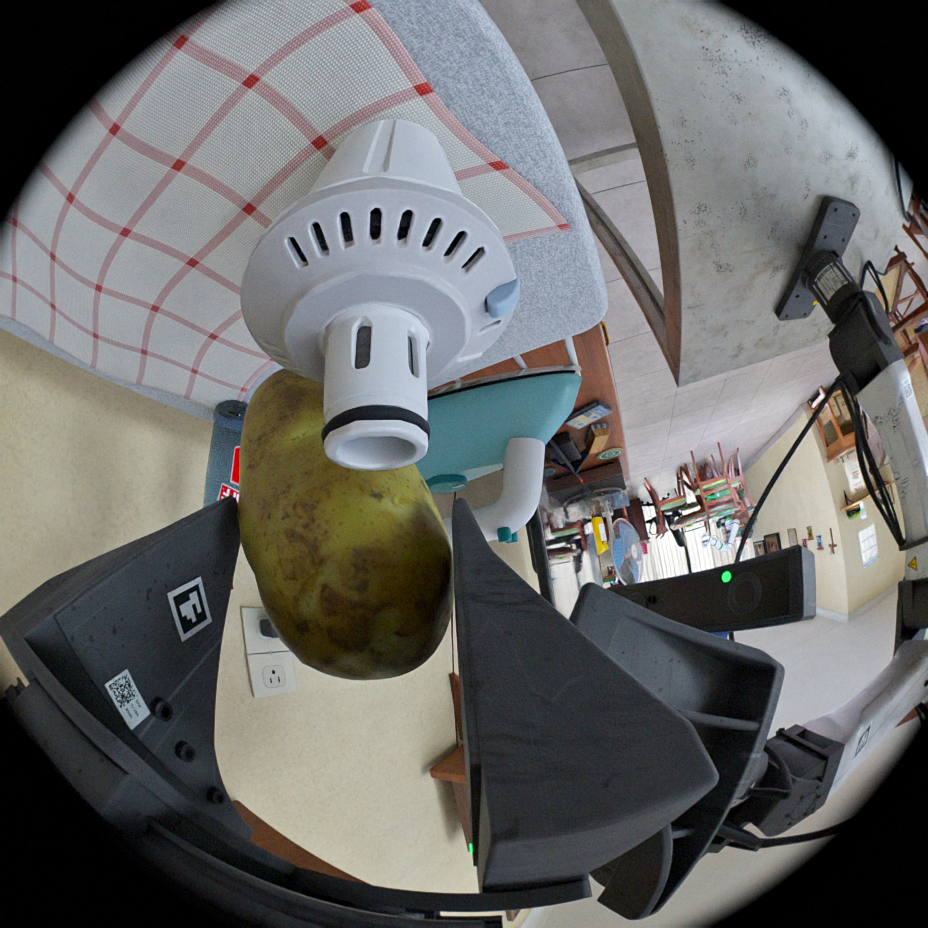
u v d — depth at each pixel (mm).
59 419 163
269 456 85
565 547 654
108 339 139
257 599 358
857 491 2054
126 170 54
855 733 54
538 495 301
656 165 167
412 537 78
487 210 142
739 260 223
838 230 133
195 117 53
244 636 317
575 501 927
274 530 70
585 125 598
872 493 175
